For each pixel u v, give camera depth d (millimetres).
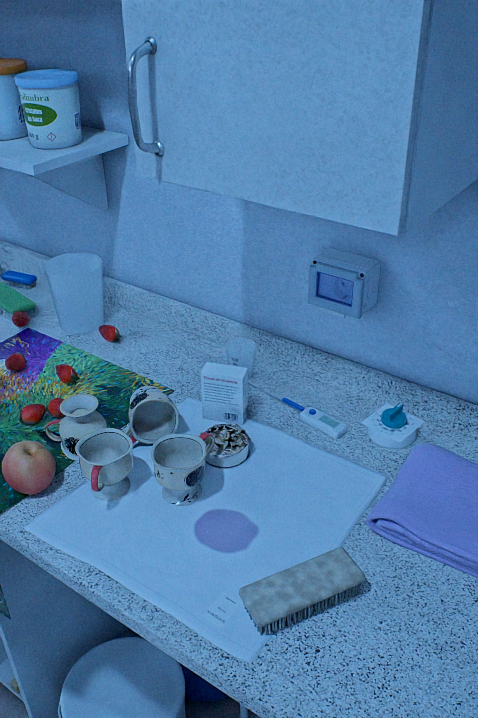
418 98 693
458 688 789
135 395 1206
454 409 1165
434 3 650
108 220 1500
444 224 1045
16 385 1322
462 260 1054
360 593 905
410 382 1210
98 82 1333
